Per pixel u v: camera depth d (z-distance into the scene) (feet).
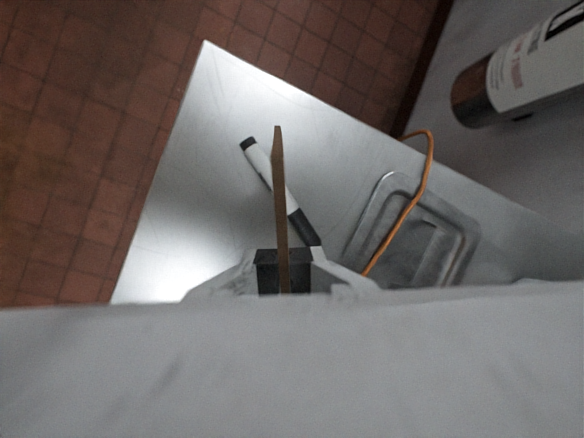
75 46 2.927
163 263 0.705
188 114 0.677
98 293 3.275
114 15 2.982
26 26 2.801
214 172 0.710
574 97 1.376
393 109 3.995
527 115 1.799
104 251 3.238
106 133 3.098
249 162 0.730
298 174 0.770
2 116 2.838
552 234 1.066
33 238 3.038
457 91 1.853
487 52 2.501
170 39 3.150
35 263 3.071
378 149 0.825
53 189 3.031
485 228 0.973
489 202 0.963
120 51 3.038
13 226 2.977
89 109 3.028
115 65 3.040
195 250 0.721
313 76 3.633
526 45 1.389
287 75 3.543
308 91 3.640
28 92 2.870
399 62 3.932
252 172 0.736
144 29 3.070
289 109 0.741
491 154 2.031
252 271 0.250
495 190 1.884
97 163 3.110
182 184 0.693
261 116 0.724
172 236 0.702
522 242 1.029
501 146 1.968
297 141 0.757
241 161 0.725
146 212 0.680
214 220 0.725
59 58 2.904
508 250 1.015
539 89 1.402
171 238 0.702
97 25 2.955
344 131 0.790
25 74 2.846
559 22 1.245
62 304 3.190
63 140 3.000
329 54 3.653
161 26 3.111
